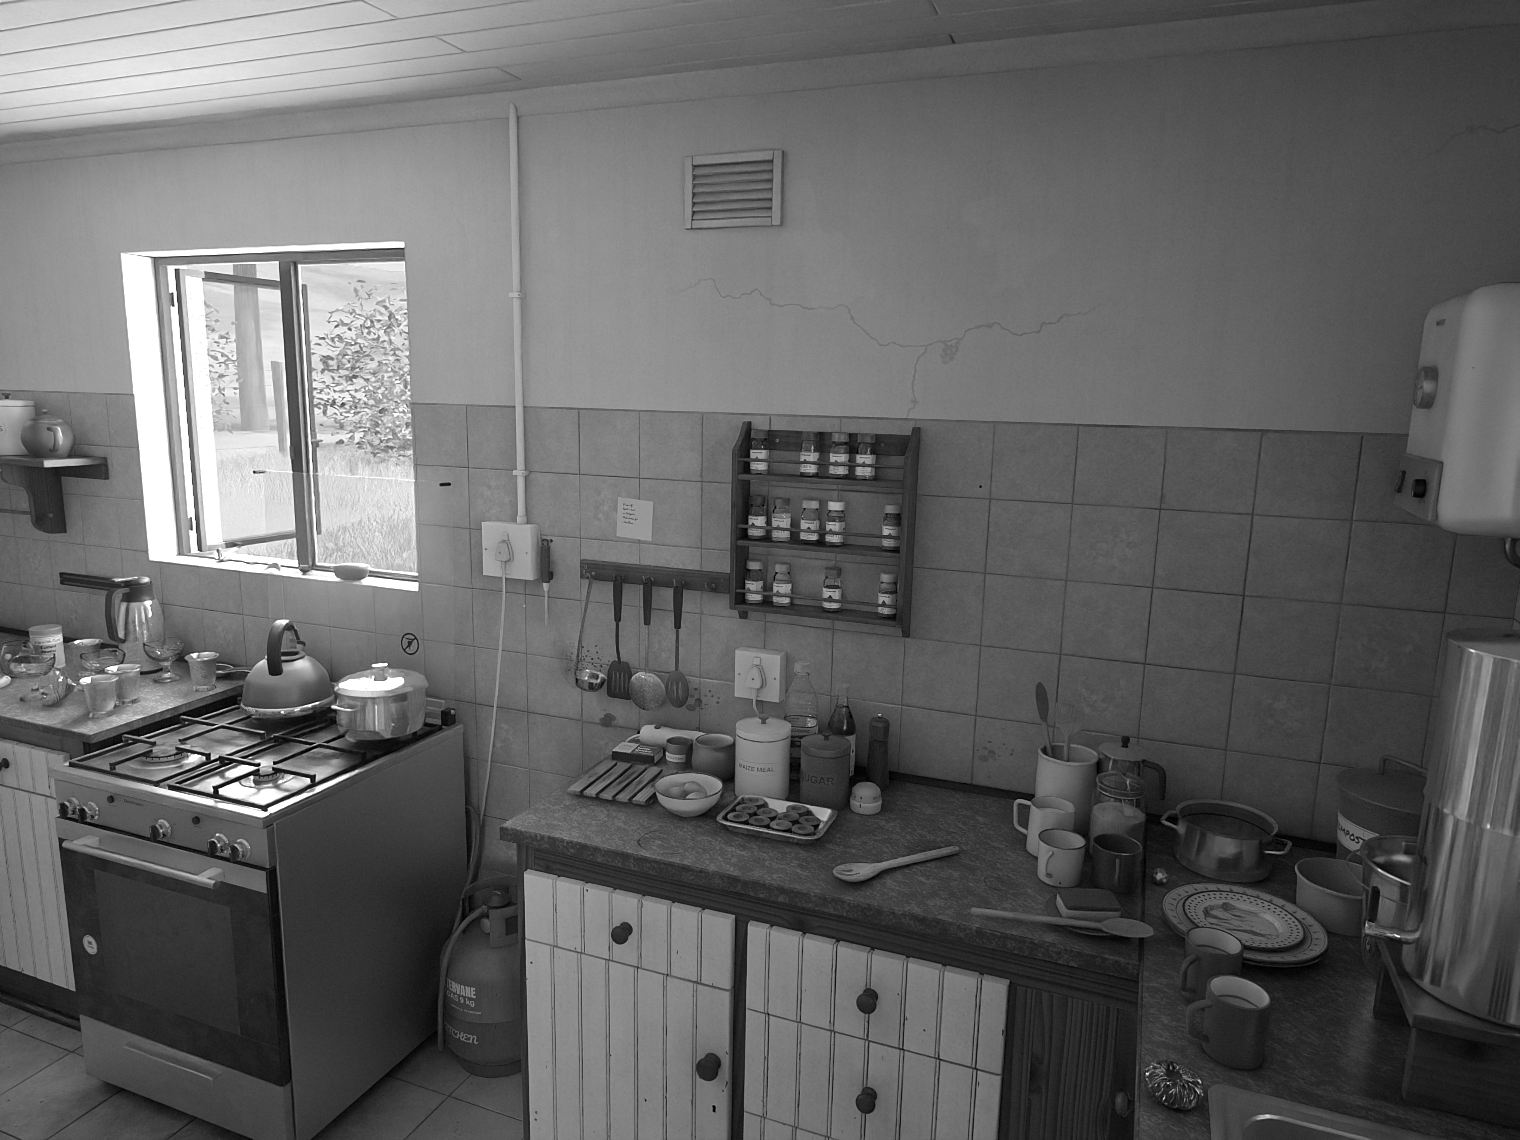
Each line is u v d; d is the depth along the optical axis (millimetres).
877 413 2234
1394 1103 1297
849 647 2346
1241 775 2070
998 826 2105
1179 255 1960
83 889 2388
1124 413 2043
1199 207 1934
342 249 2825
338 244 2710
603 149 2376
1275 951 1625
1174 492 2030
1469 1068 1264
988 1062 1742
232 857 2131
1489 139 1751
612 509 2524
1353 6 1753
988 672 2233
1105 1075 1690
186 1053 2349
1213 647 2050
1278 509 1965
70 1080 2567
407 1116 2468
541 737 2722
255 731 2547
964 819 2136
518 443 2567
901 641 2297
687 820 2100
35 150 3044
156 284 3120
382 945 2503
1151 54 1912
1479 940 1249
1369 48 1793
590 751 2669
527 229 2487
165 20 1971
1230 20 1825
